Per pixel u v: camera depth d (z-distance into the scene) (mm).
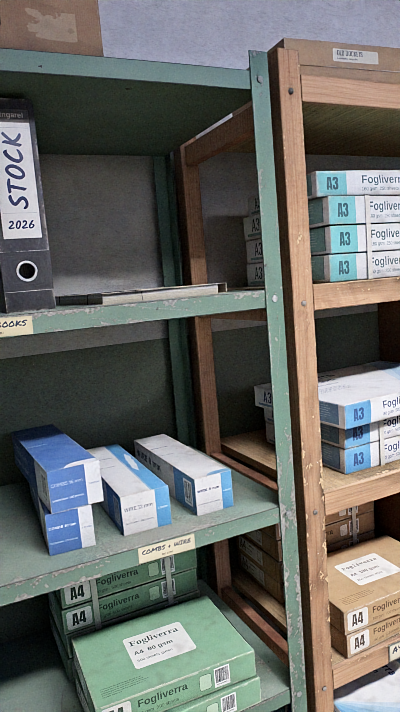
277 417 970
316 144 1381
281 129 926
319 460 1018
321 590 1049
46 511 880
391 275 1116
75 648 1049
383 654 1138
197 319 1346
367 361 1675
